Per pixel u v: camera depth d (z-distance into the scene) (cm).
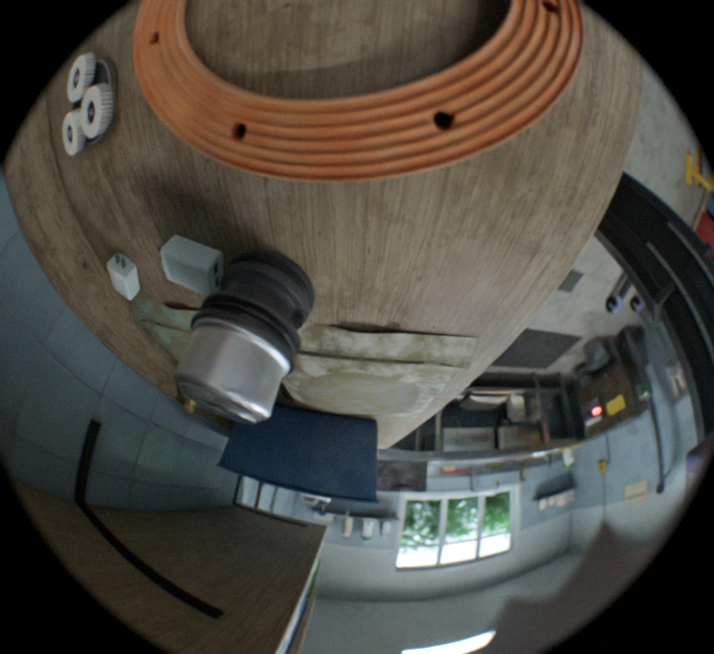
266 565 25.8
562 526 118.4
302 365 27.1
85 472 12.6
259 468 41.3
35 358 8.2
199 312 13.2
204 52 5.1
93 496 12.1
